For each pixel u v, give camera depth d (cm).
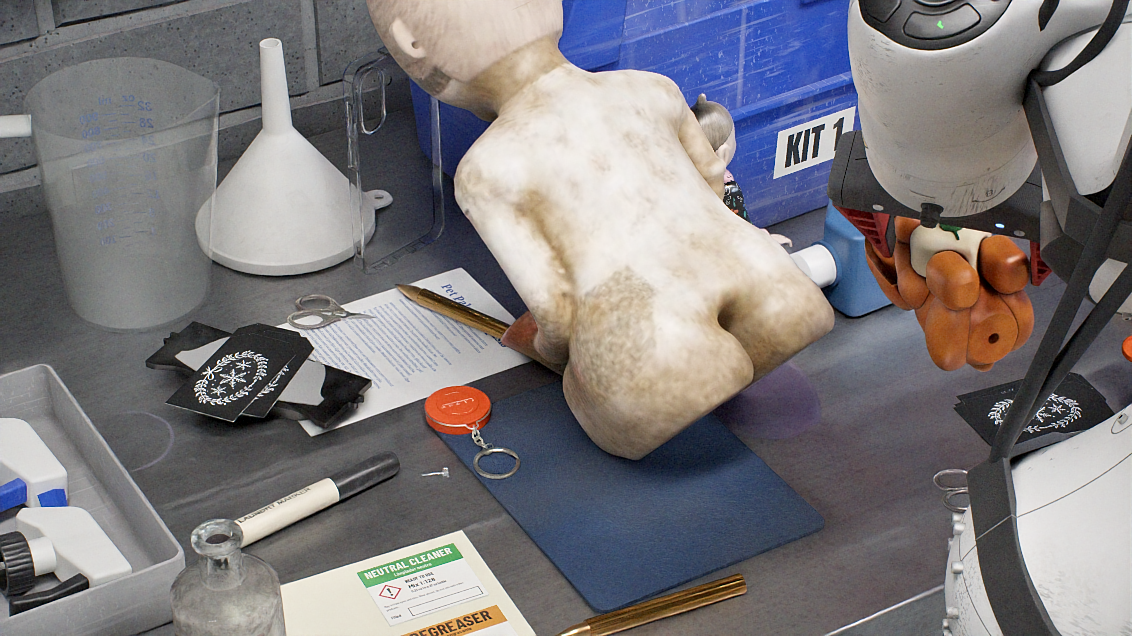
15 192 164.3
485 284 157.5
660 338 130.8
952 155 105.5
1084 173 96.7
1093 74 97.9
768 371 137.8
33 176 164.8
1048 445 82.4
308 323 153.3
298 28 170.2
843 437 142.5
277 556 133.0
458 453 140.7
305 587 130.5
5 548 127.7
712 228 137.0
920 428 143.3
